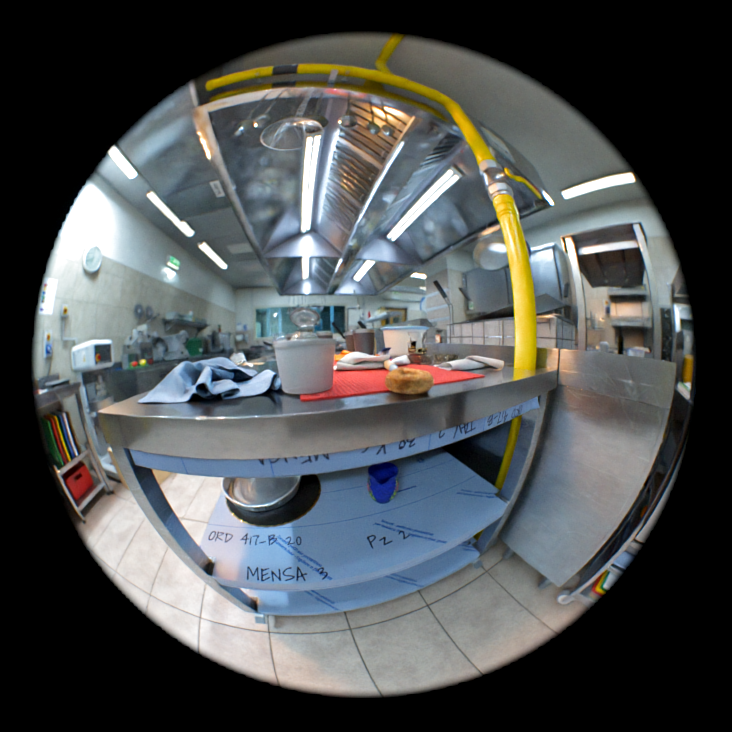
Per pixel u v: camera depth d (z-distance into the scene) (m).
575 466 0.289
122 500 0.385
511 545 0.415
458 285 3.349
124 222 0.622
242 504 0.418
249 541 0.325
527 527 0.383
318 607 0.288
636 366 0.138
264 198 1.160
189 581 0.233
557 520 0.280
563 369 0.369
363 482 0.633
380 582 0.407
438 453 0.788
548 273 1.688
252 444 0.190
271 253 2.117
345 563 0.306
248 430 0.188
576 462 0.289
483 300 2.954
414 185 1.255
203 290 3.255
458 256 3.306
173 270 2.047
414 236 2.213
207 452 0.173
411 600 0.372
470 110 0.455
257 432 0.191
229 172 0.663
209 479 1.034
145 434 0.141
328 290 4.024
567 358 0.355
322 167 1.109
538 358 0.455
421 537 0.373
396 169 0.839
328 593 0.354
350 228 1.765
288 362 0.260
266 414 0.196
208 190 0.870
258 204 1.184
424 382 0.251
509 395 0.307
